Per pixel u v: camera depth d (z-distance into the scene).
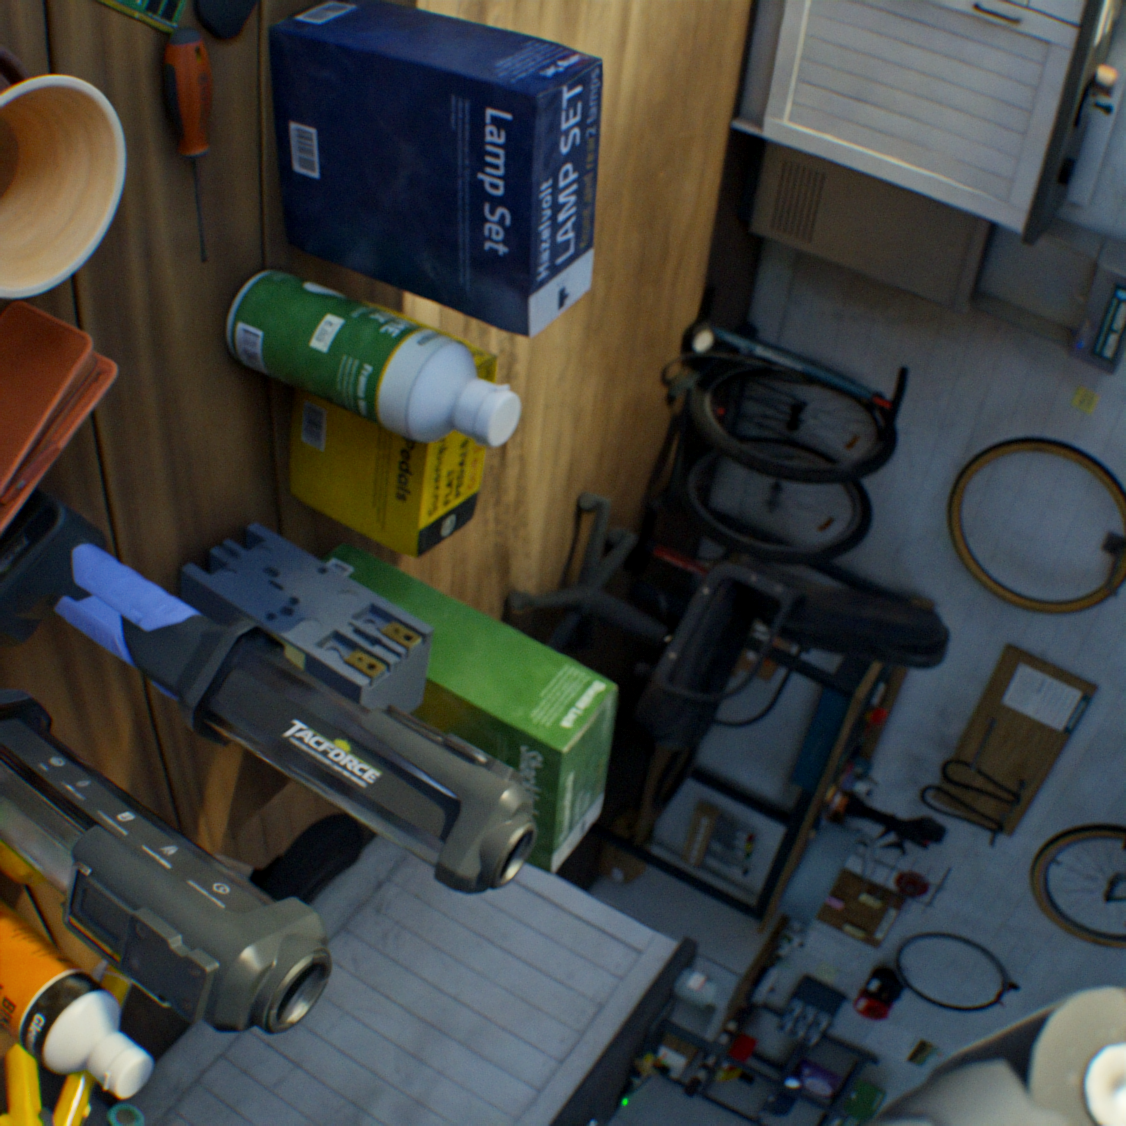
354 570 0.950
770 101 3.065
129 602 0.601
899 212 3.226
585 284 0.719
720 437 3.585
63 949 0.840
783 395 4.140
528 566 3.288
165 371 0.702
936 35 2.722
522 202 0.624
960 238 3.168
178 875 0.396
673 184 3.030
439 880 0.523
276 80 0.661
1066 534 3.811
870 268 3.373
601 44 2.394
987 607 4.143
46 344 0.551
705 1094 6.315
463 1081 2.644
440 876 0.521
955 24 2.678
